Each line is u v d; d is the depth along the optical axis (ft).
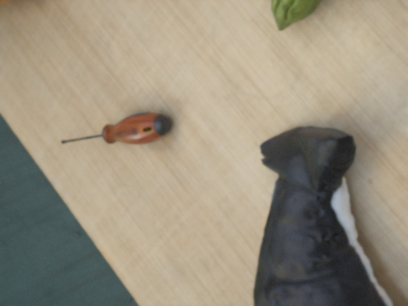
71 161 2.290
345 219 1.566
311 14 1.559
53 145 2.328
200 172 1.926
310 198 1.541
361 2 1.474
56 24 2.135
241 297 1.967
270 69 1.674
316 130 1.517
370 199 1.602
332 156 1.384
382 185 1.571
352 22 1.501
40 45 2.216
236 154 1.823
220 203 1.912
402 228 1.571
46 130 2.329
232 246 1.931
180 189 1.997
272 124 1.719
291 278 1.552
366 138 1.562
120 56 1.995
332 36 1.542
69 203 2.367
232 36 1.718
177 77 1.877
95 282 4.863
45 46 2.201
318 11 1.546
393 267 1.616
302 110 1.650
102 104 2.107
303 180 1.560
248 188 1.831
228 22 1.713
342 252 1.543
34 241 4.816
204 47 1.786
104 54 2.036
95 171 2.225
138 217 2.155
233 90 1.766
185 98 1.881
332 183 1.499
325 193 1.539
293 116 1.672
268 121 1.724
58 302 4.629
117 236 2.250
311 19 1.563
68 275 4.790
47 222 4.962
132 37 1.941
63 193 2.373
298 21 1.586
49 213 5.016
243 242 1.899
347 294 1.517
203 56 1.797
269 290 1.572
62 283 4.729
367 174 1.588
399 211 1.563
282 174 1.608
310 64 1.599
